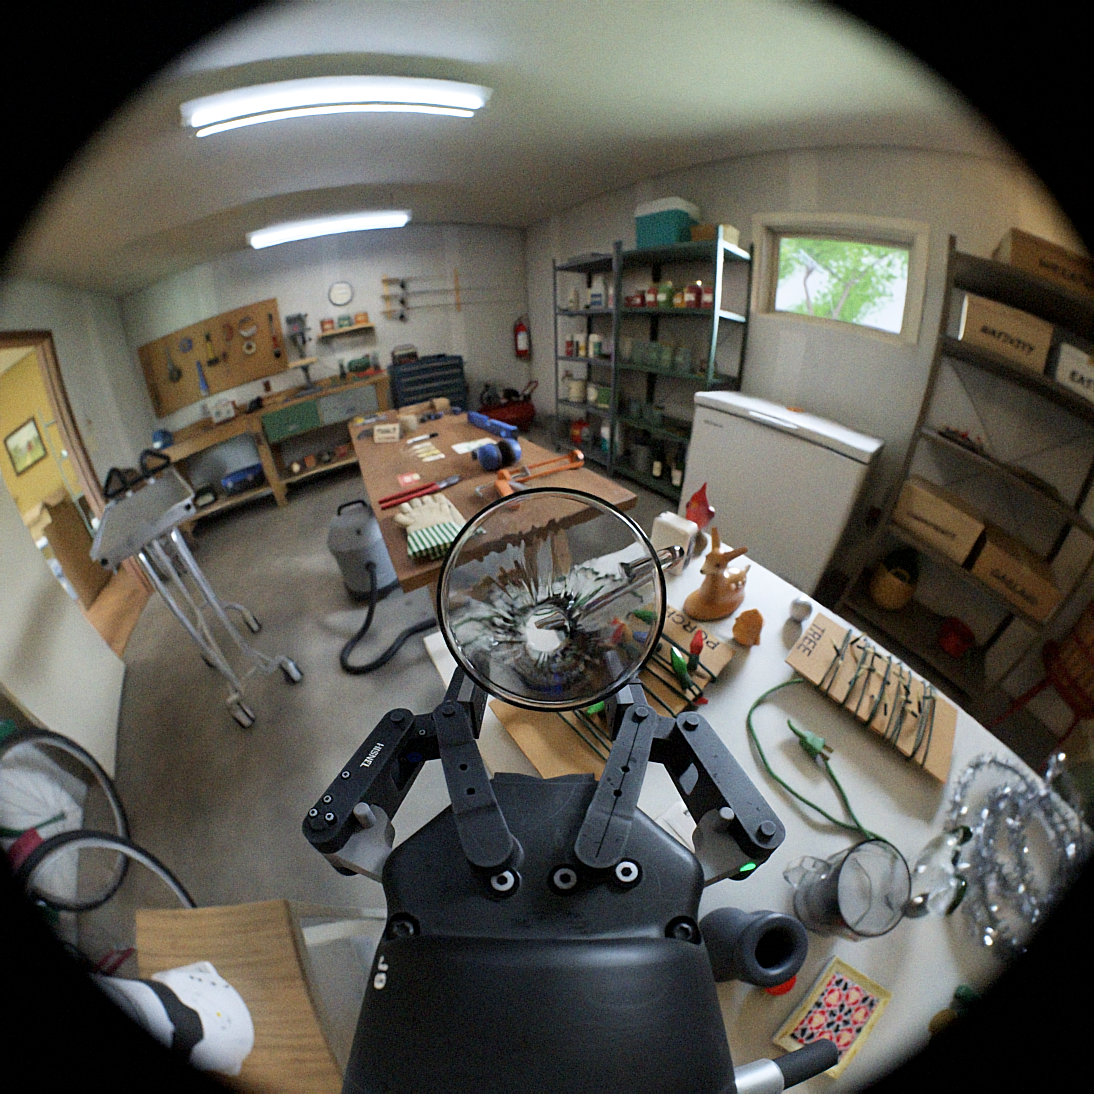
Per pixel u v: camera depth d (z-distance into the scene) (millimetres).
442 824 75
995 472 598
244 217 1161
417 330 2975
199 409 2108
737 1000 117
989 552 691
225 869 545
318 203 1413
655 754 113
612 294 2058
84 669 714
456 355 3077
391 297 2653
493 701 380
